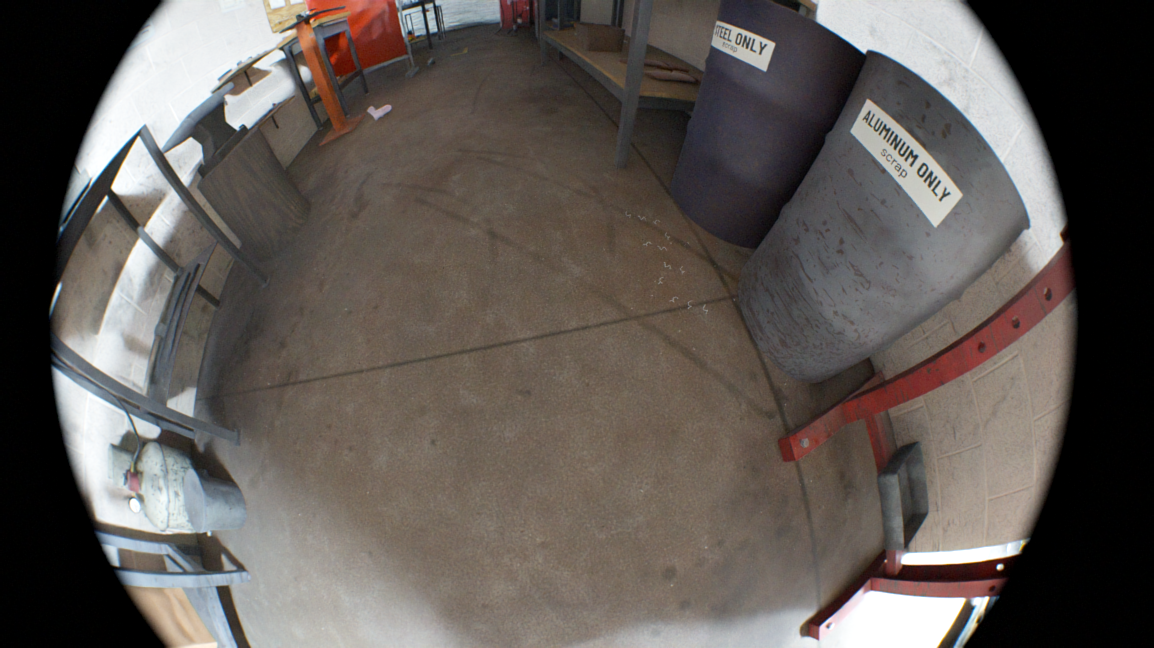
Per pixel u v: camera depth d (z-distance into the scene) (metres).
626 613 0.398
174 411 0.261
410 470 0.538
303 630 0.253
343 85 1.360
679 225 0.879
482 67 1.845
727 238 0.841
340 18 0.980
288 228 0.847
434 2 2.480
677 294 0.754
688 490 0.527
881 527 0.381
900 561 0.219
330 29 0.935
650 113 1.317
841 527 0.423
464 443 0.574
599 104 1.345
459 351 0.672
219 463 0.439
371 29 1.397
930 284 0.222
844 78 0.282
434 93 1.550
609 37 0.996
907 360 0.489
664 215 0.899
